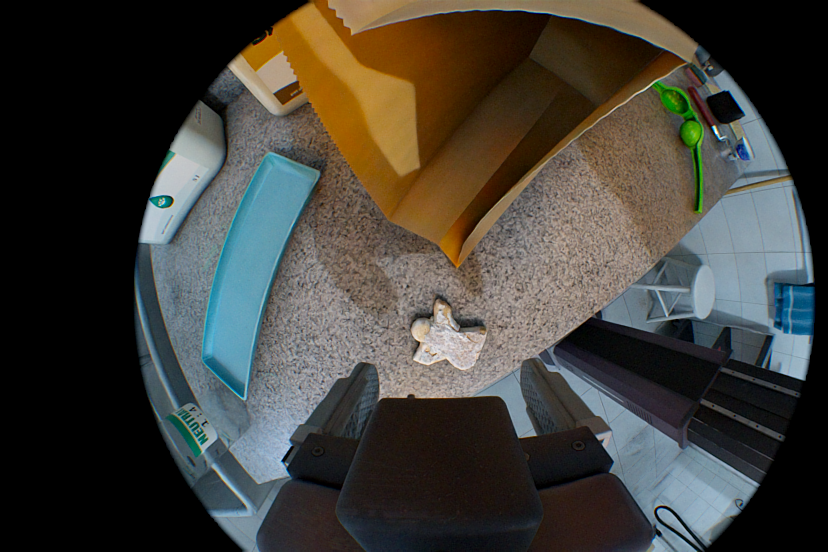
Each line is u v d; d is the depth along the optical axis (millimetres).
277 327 194
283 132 172
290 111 164
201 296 167
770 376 197
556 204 230
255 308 183
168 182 83
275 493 903
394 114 106
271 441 197
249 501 186
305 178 181
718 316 988
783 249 411
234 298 176
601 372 630
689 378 382
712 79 307
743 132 338
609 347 700
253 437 192
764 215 465
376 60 62
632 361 574
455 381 229
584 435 64
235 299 177
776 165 282
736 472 845
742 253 681
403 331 217
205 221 160
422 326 207
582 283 242
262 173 164
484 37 100
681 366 428
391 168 145
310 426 73
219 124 129
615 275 249
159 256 136
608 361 645
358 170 115
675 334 1227
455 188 174
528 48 178
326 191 192
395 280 212
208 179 144
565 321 242
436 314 210
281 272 191
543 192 227
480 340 214
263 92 111
